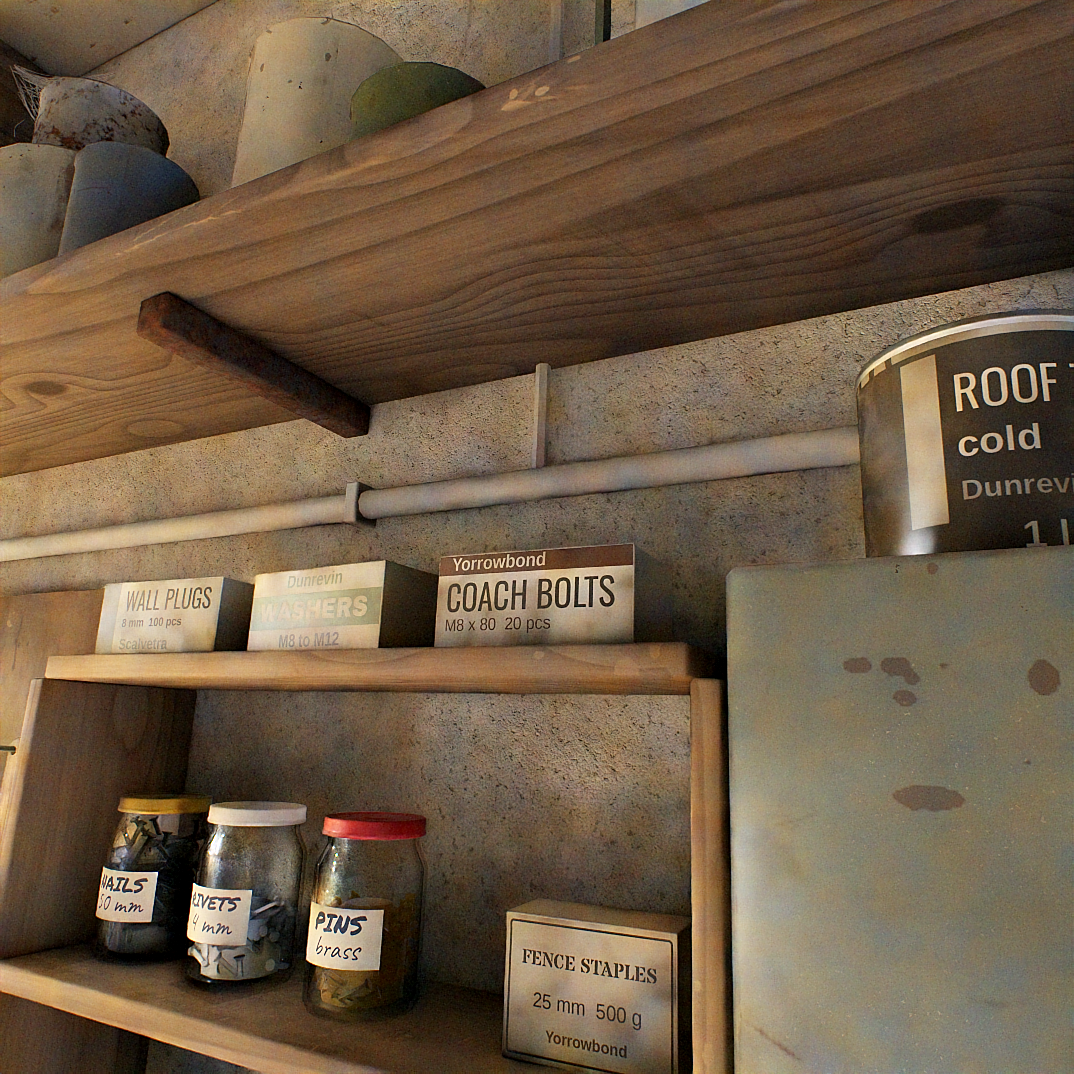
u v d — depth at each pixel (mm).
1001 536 334
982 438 346
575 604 460
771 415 560
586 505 613
